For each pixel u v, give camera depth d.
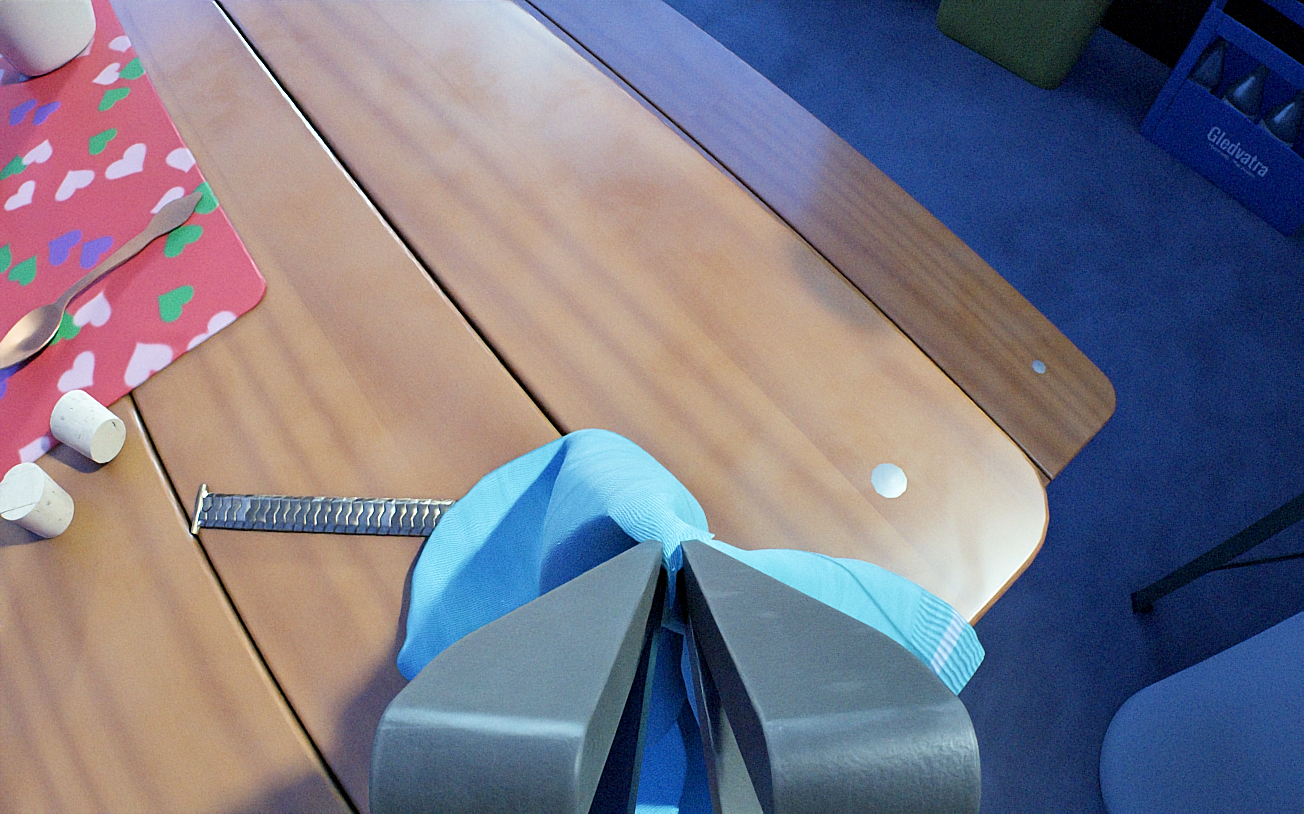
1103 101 1.566
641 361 0.291
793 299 0.307
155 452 0.267
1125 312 1.293
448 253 0.310
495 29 0.378
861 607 0.225
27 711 0.216
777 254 0.317
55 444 0.261
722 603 0.104
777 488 0.271
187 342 0.284
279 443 0.268
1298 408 1.225
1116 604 1.049
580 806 0.068
